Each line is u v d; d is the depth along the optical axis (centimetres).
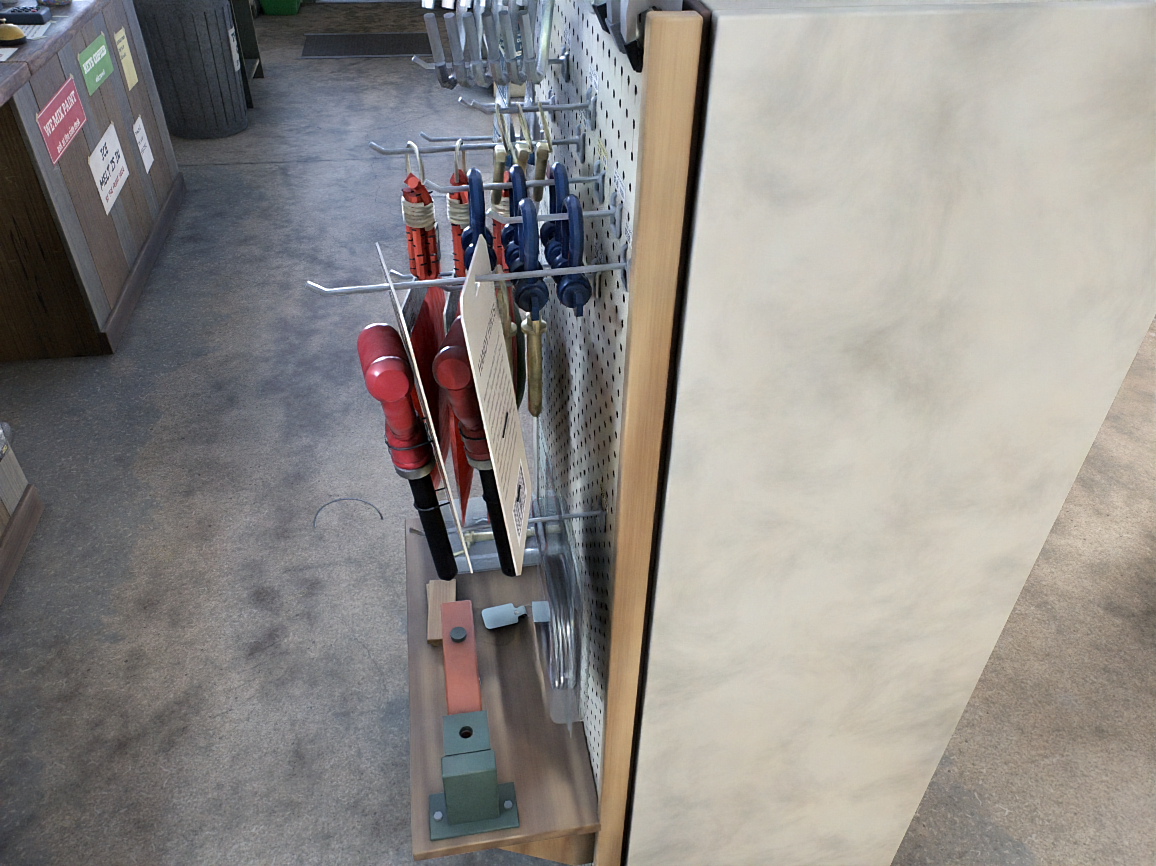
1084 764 185.5
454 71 84.1
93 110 306.7
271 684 196.5
